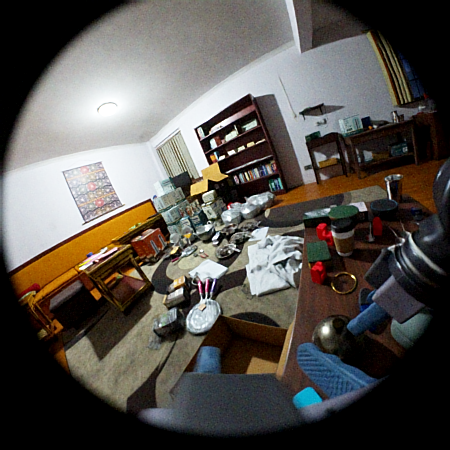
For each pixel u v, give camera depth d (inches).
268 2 46.29
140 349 34.40
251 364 24.25
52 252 84.28
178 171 182.64
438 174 3.31
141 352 33.33
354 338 6.54
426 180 49.05
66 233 98.26
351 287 11.95
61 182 99.93
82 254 102.78
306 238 22.22
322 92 91.30
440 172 3.17
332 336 7.17
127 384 24.17
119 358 32.08
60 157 98.62
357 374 2.13
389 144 77.05
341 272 14.02
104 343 38.50
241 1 43.81
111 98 76.32
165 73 79.07
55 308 41.96
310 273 15.91
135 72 66.60
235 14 51.17
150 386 23.55
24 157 66.62
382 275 4.91
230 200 139.62
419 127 64.84
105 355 33.49
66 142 87.85
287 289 39.15
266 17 56.58
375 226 15.61
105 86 64.35
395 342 6.18
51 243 87.16
